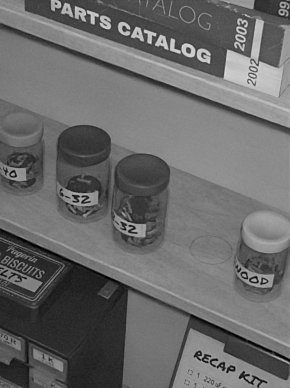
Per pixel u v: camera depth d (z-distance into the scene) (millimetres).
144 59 974
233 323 1159
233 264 1227
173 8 934
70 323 1472
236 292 1191
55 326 1466
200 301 1177
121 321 1554
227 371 1493
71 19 1004
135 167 1191
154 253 1234
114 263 1218
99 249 1235
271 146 1265
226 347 1478
